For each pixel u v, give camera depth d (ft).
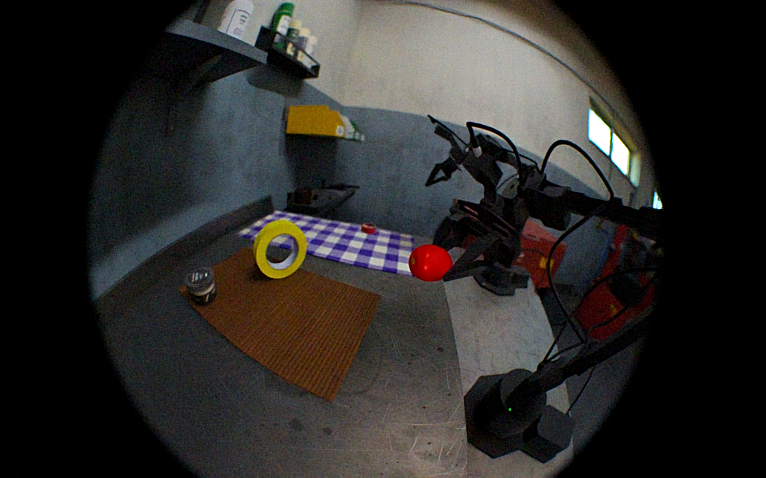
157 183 0.871
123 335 0.394
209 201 1.566
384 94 4.516
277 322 1.045
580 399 2.083
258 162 2.250
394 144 4.984
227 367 0.686
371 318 1.223
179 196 1.155
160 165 0.856
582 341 0.532
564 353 3.805
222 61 0.718
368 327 1.163
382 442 0.550
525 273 2.378
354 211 5.787
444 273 0.935
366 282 1.572
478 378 1.133
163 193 0.960
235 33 0.644
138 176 0.653
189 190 1.264
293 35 1.556
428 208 5.455
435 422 0.639
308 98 2.967
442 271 0.923
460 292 2.170
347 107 4.764
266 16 1.135
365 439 0.557
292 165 3.156
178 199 1.149
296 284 1.392
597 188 3.973
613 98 2.177
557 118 3.670
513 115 4.075
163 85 0.560
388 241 2.285
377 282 1.593
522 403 0.637
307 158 3.641
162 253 0.992
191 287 0.866
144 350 0.452
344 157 5.281
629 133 2.355
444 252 0.958
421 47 3.814
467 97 4.186
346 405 0.699
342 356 0.937
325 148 4.372
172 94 0.682
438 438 0.561
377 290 1.502
